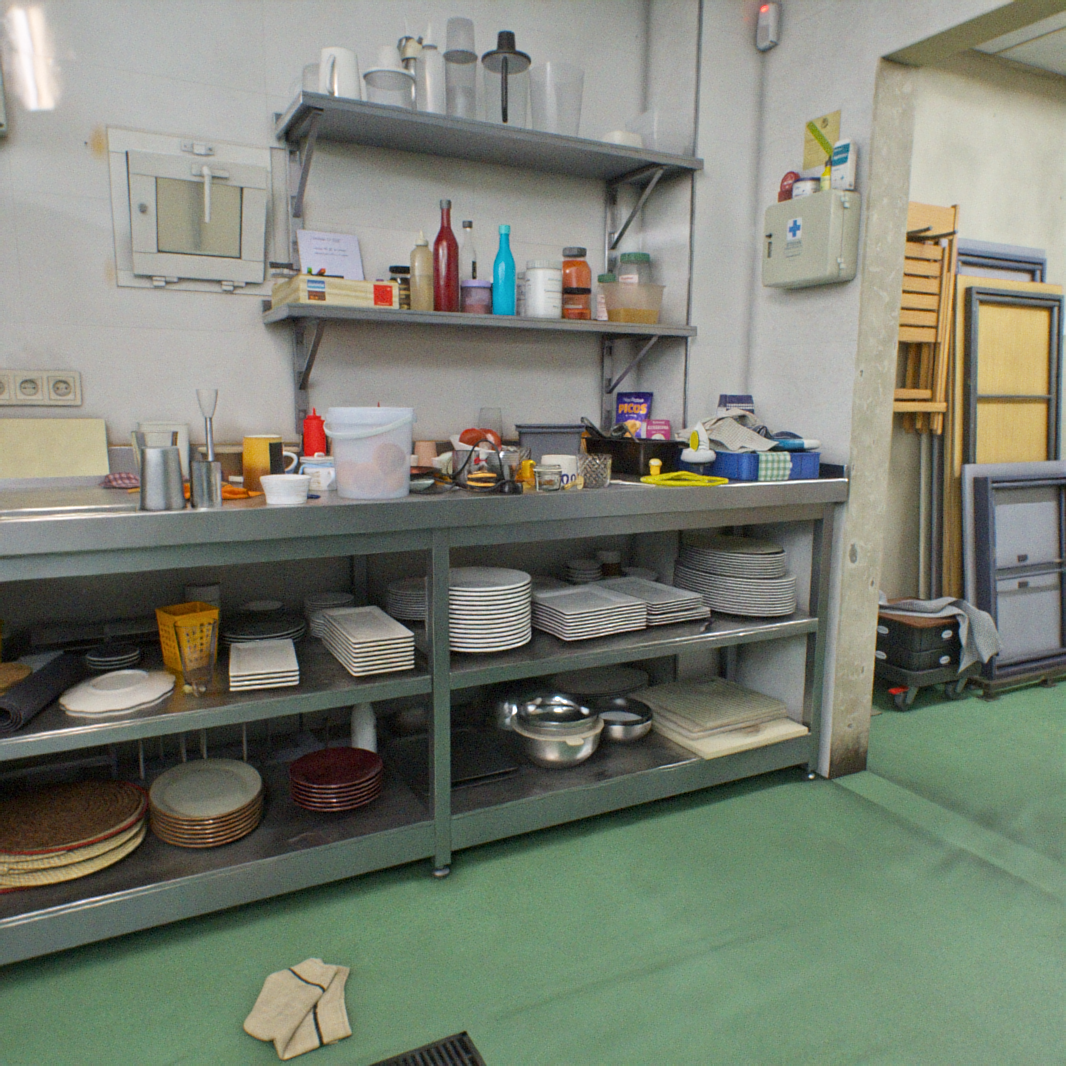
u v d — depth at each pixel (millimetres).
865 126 2358
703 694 2722
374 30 2398
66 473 2082
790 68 2586
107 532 1598
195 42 2200
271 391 2408
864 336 2423
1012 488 3537
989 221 3669
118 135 2148
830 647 2590
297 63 2318
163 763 2286
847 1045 1549
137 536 1623
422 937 1842
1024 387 3625
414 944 1818
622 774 2282
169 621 1981
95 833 1849
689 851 2201
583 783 2226
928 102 3406
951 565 3493
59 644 2110
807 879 2079
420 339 2586
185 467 2212
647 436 2744
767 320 2737
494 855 2172
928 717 3148
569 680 2902
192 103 2217
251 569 2453
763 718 2600
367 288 2175
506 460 2134
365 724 2289
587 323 2468
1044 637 3652
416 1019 1601
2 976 1711
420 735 2457
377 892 2006
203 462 1742
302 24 2310
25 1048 1525
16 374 2115
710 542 2738
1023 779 2643
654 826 2327
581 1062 1502
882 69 2311
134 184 2083
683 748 2455
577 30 2677
